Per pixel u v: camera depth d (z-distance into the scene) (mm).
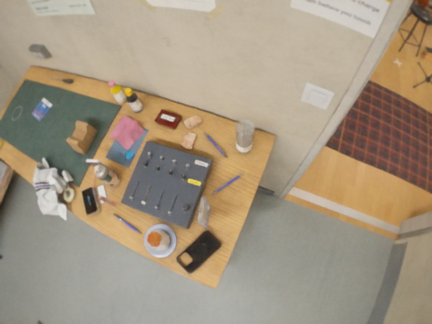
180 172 888
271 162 1275
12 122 1113
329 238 1626
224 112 1016
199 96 978
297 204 1728
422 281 1000
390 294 1270
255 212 1730
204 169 886
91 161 843
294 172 1267
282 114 860
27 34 948
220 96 920
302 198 1737
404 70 2106
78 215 911
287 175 1341
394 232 1580
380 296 1380
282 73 675
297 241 1640
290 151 1083
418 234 1307
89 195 914
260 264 1606
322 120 787
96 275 1626
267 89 771
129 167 967
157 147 927
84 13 698
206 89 913
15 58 1319
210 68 788
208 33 641
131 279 1612
